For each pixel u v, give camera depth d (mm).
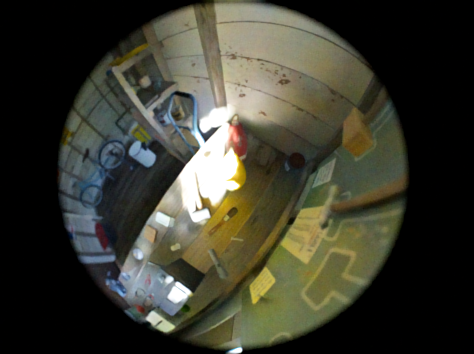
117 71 256
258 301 188
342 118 353
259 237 539
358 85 178
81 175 1103
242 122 866
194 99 552
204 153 721
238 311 311
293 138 681
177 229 574
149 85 736
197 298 419
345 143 189
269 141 867
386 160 82
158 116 910
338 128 397
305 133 586
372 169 121
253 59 383
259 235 542
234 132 463
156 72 778
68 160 662
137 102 519
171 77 750
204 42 310
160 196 1559
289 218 503
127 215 1472
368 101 173
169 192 649
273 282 216
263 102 594
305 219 315
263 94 545
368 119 124
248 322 126
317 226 231
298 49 232
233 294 525
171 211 609
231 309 365
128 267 468
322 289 87
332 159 335
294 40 203
